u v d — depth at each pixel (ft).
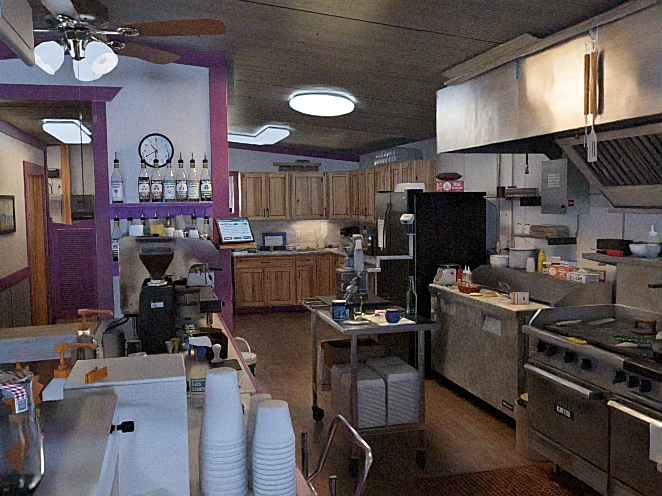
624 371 10.321
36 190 24.774
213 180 14.721
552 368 12.158
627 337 11.636
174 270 11.855
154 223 13.414
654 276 12.389
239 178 32.836
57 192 31.331
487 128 13.884
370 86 16.818
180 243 11.851
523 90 12.471
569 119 11.103
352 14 11.077
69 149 31.259
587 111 10.493
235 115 24.038
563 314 13.088
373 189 29.412
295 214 33.237
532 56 12.135
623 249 12.523
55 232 26.065
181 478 5.066
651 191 12.739
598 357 10.675
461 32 11.530
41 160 25.090
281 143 32.340
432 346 19.534
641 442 9.916
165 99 14.404
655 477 9.653
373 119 22.221
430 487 12.432
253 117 24.115
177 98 14.467
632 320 12.849
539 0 9.651
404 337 20.084
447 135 15.822
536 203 17.992
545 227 16.962
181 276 11.893
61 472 3.265
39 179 24.809
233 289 32.596
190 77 14.508
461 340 17.605
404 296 19.972
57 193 31.334
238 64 15.602
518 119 12.677
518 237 19.601
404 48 12.913
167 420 5.010
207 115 14.654
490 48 12.441
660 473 9.552
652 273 12.437
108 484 3.644
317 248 34.397
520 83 12.566
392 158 26.691
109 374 5.106
